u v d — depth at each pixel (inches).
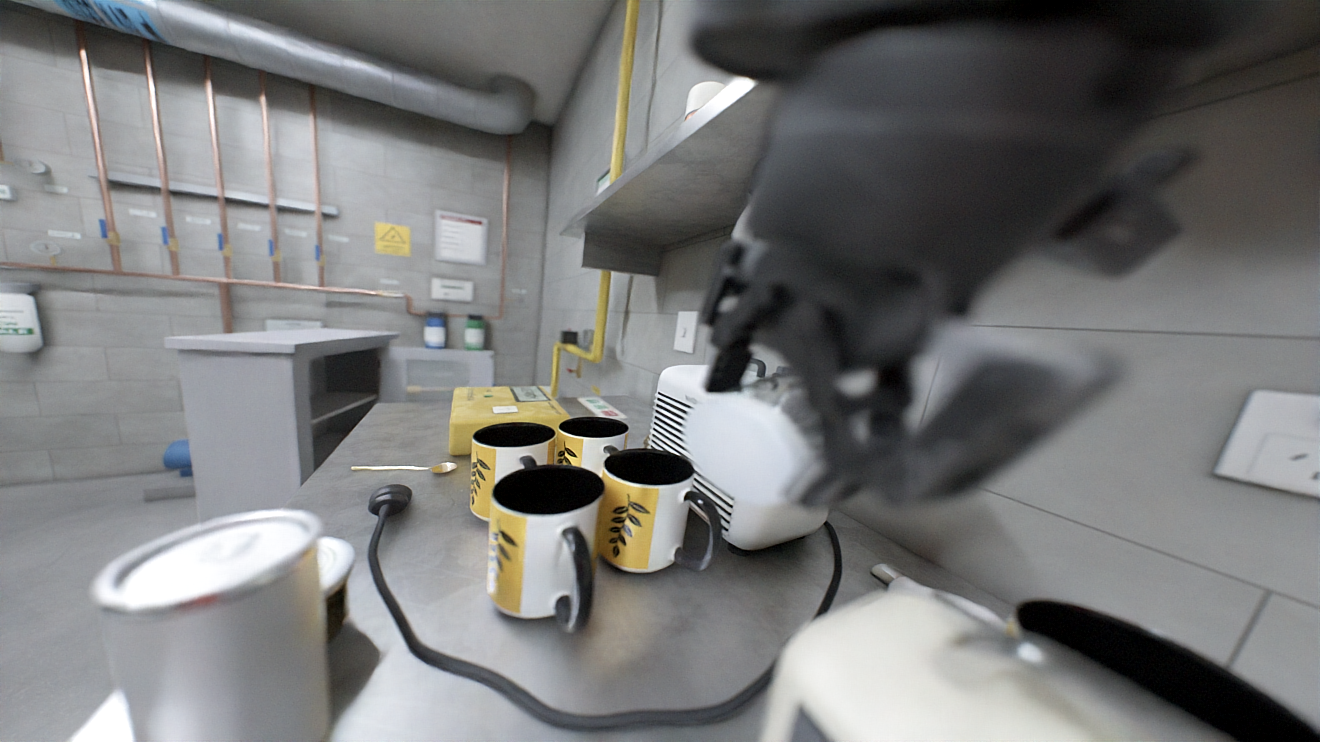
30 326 55.05
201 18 49.26
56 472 61.76
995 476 3.46
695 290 30.03
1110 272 4.60
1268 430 8.40
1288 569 8.31
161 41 51.00
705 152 15.30
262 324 68.92
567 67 62.48
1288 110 8.43
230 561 5.77
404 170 72.98
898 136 2.62
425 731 7.52
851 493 4.77
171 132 58.81
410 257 76.74
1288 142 8.43
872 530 16.52
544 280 87.85
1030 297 12.21
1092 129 2.40
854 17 2.61
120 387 62.75
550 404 26.10
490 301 85.57
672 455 14.57
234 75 60.35
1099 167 2.69
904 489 3.43
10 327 53.59
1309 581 8.11
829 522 16.94
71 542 48.01
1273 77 8.60
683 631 10.40
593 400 37.36
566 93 69.89
